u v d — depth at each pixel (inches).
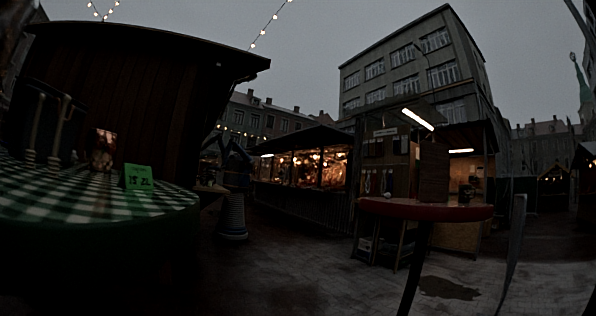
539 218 144.43
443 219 21.14
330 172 341.00
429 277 73.81
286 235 154.96
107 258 3.52
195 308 46.17
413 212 23.92
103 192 6.72
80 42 39.92
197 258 84.34
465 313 37.09
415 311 48.17
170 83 59.49
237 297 58.39
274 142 235.71
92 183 7.75
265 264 92.60
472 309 37.51
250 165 127.93
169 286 53.70
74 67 39.87
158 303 42.12
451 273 72.63
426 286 65.34
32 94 5.35
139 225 4.88
